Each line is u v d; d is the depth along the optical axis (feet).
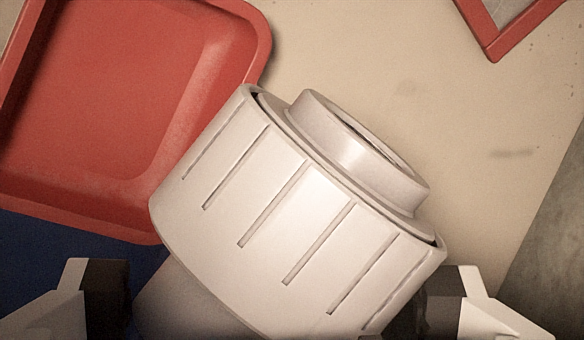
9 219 2.178
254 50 1.089
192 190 0.743
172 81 1.129
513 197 1.427
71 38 1.061
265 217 0.709
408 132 1.303
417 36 1.250
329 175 0.699
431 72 1.280
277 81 1.192
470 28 1.268
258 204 0.709
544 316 1.460
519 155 1.400
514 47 1.320
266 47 1.087
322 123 0.745
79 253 2.282
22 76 1.053
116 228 1.099
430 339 0.779
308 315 0.719
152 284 0.804
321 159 0.715
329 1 1.179
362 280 0.720
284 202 0.703
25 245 2.219
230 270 0.713
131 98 1.116
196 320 0.764
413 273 0.745
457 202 1.387
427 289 0.771
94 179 1.134
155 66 1.113
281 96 1.203
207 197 0.730
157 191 0.790
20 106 1.067
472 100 1.326
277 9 1.155
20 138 1.082
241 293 0.712
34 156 1.096
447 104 1.312
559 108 1.396
